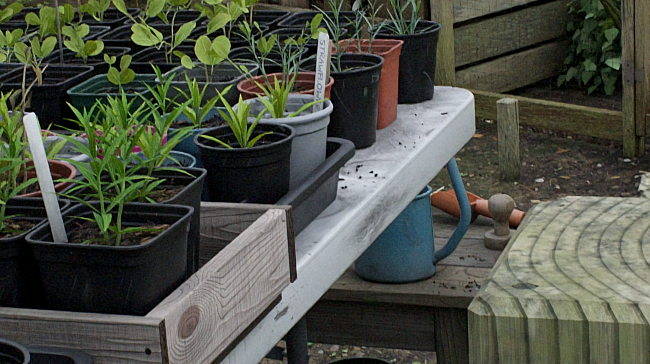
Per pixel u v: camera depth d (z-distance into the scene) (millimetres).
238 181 1336
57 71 1697
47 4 5785
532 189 3990
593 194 3929
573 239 356
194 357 1076
